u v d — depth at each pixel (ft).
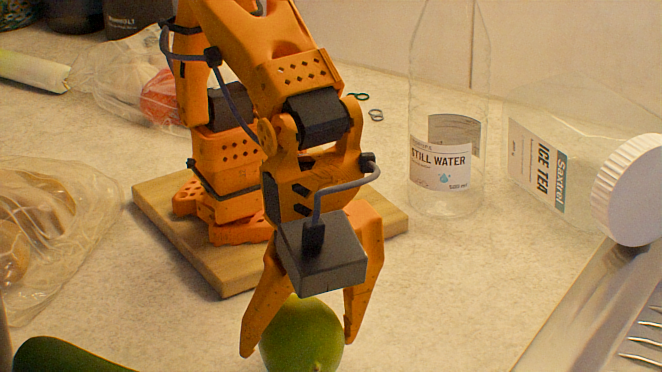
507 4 3.627
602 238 3.121
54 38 4.303
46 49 4.222
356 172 2.451
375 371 2.682
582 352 2.717
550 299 2.899
